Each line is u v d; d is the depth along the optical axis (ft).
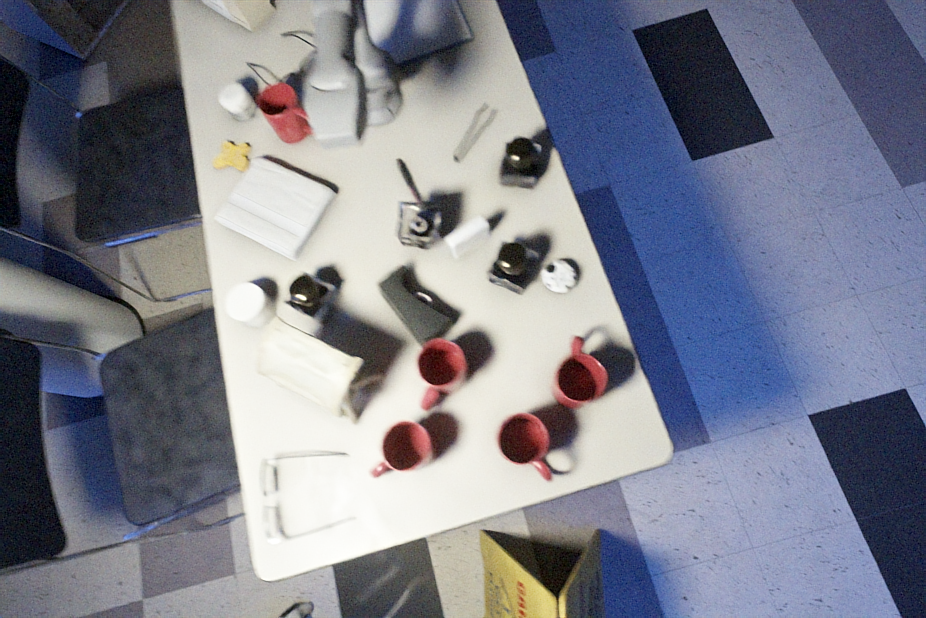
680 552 4.907
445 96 3.683
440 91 3.699
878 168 5.779
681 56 6.422
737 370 5.320
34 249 6.529
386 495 2.968
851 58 6.193
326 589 5.107
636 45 6.528
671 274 5.665
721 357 5.371
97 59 7.312
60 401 5.924
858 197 5.708
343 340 3.250
